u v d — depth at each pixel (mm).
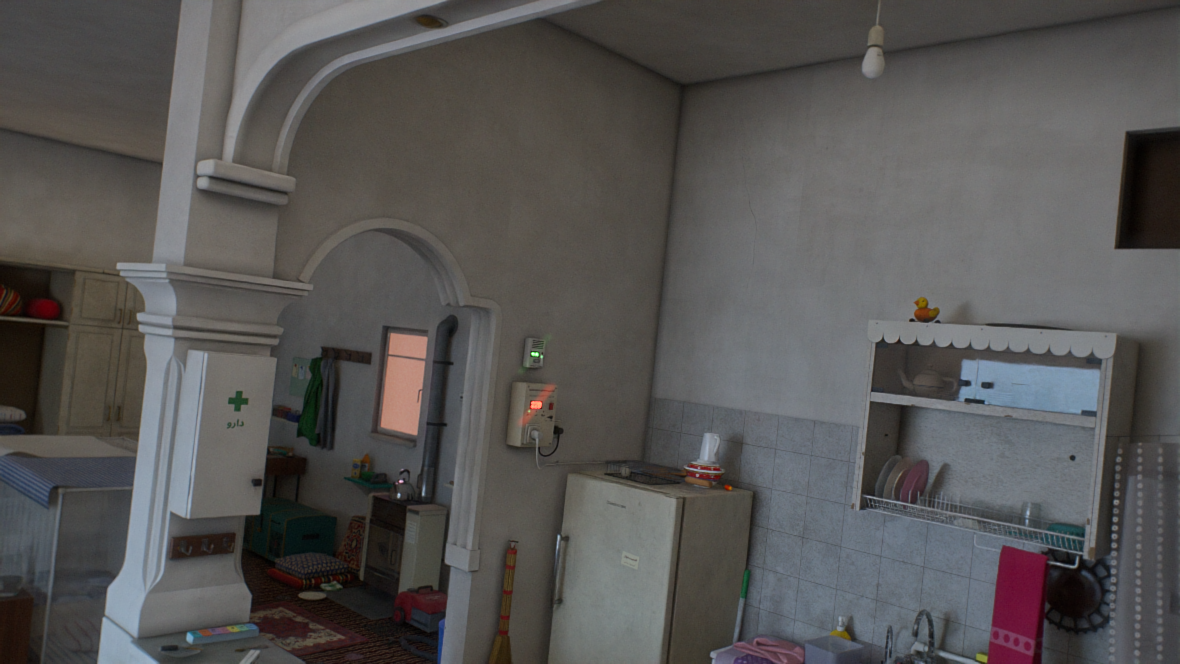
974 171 3274
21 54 4919
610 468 4038
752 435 3811
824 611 3522
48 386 7344
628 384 4090
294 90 2588
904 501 3136
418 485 7017
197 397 2490
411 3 2006
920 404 3023
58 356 7236
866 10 3159
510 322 3548
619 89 3917
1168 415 2802
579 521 3696
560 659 3704
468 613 3489
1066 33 3099
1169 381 2808
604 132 3867
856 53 3584
